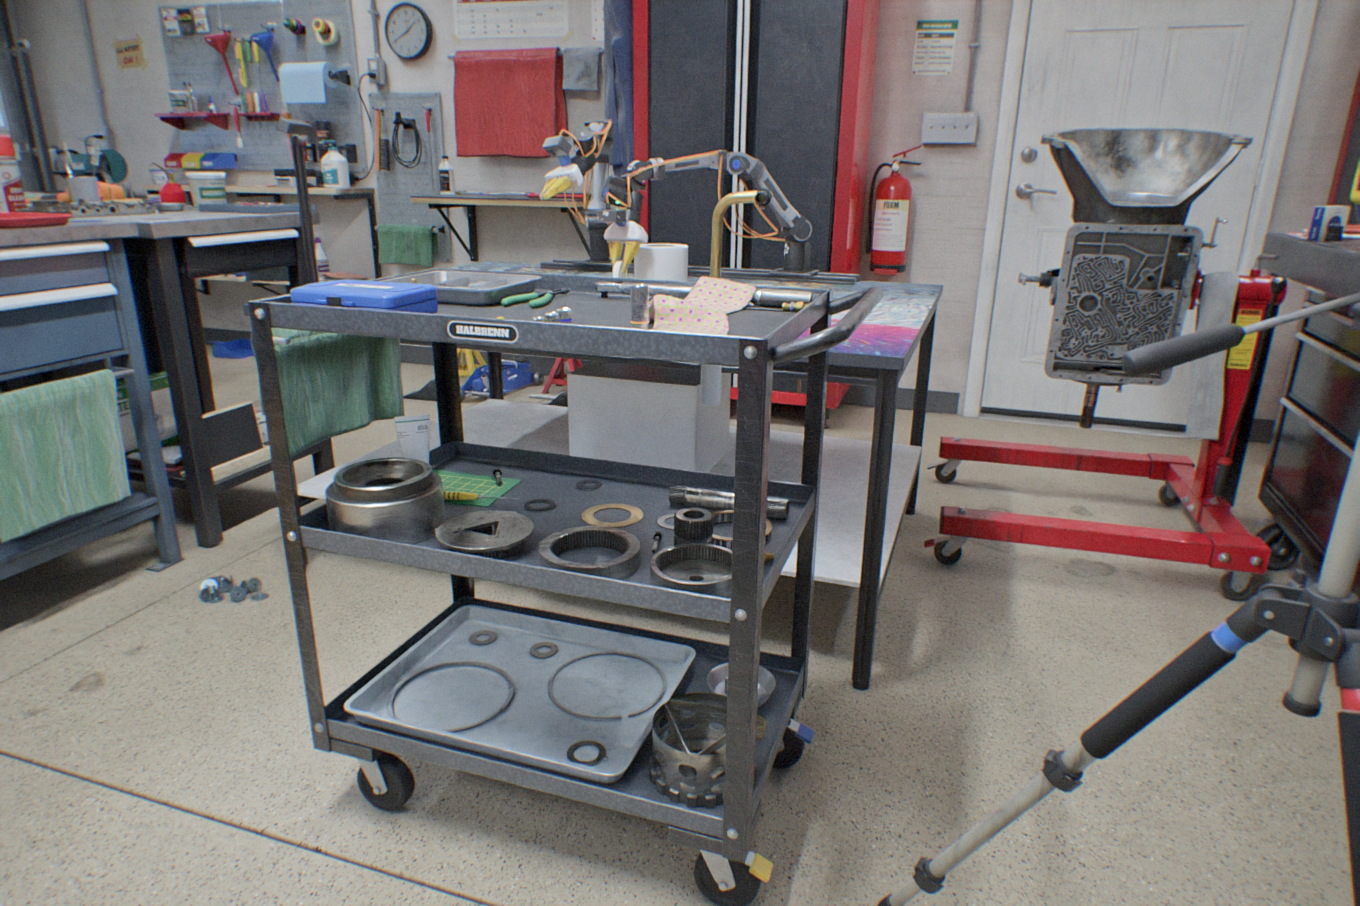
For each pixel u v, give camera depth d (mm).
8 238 1826
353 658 1908
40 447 1887
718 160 2379
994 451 2898
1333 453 1982
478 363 4587
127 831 1410
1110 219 2230
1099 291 2295
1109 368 2480
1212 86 3191
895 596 2208
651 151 3475
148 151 4889
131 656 1907
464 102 4070
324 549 1269
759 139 3324
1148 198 2385
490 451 1647
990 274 3617
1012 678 1858
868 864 1358
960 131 3469
